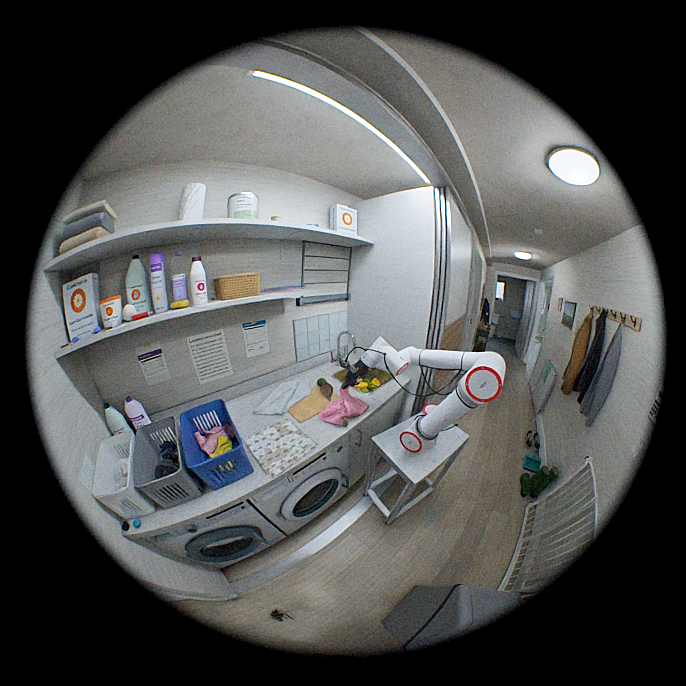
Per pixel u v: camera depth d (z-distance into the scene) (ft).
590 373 1.906
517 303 14.919
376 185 3.379
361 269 4.284
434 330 3.352
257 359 3.455
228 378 3.066
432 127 0.990
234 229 2.026
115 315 1.082
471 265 4.630
